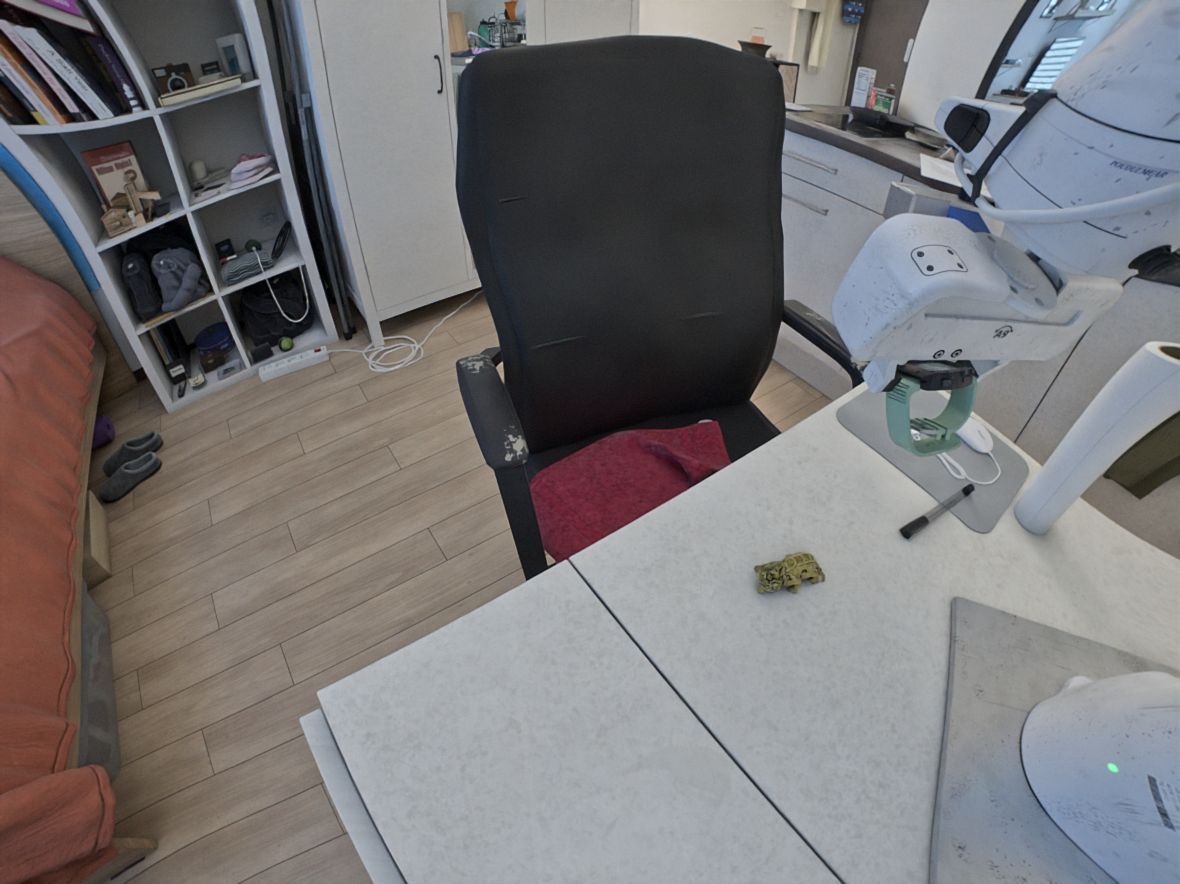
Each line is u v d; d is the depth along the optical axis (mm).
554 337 810
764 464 593
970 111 200
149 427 1757
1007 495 548
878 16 2717
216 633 1193
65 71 1038
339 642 1199
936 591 467
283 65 1563
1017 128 172
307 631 1215
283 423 1748
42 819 583
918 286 208
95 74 1261
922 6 2497
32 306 1288
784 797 349
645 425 1001
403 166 1647
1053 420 1059
